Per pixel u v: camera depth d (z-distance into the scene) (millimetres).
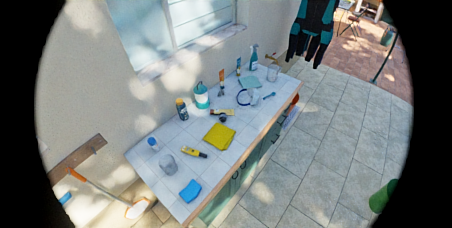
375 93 2520
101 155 849
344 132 2028
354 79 2787
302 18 1750
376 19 5051
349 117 2194
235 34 1297
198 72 1169
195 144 993
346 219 1347
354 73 2914
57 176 653
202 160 921
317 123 2149
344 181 1603
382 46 3773
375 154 1779
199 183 833
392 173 1579
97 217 998
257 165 1788
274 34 1856
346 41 3871
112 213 1108
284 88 1323
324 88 2633
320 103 2401
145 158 936
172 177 857
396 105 2312
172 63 997
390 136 1929
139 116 947
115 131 861
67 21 484
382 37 3701
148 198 1398
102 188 944
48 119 564
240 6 1306
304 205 1480
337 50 3530
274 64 2305
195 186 797
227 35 1252
